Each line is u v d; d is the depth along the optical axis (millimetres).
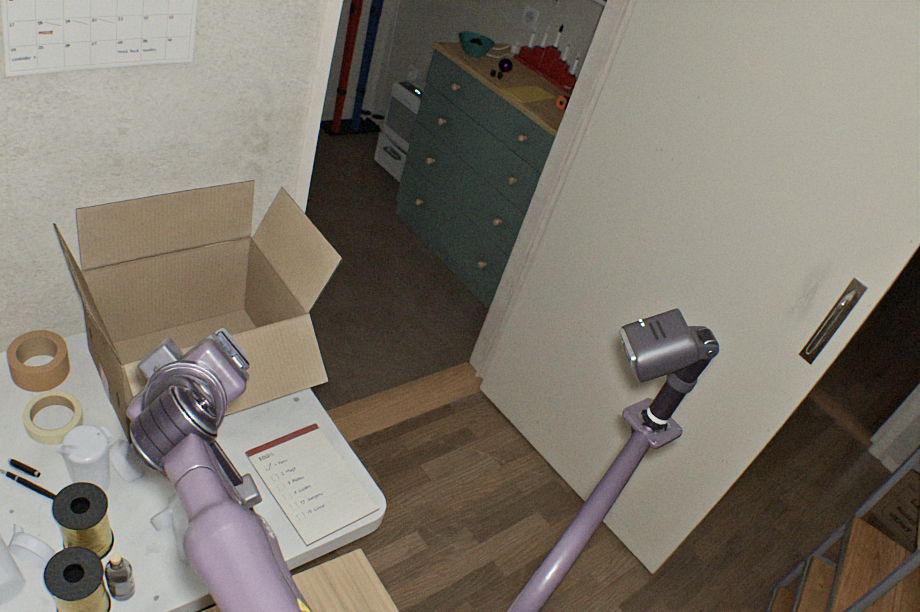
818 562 1956
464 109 2711
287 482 1143
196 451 440
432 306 2826
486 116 2622
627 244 1869
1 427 1056
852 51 1292
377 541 1934
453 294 2926
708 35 1532
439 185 2943
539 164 2464
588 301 2025
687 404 1837
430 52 3466
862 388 3261
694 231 1699
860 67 1288
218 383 543
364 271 2881
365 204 3281
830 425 2946
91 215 1077
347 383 2374
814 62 1360
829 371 3293
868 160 1326
